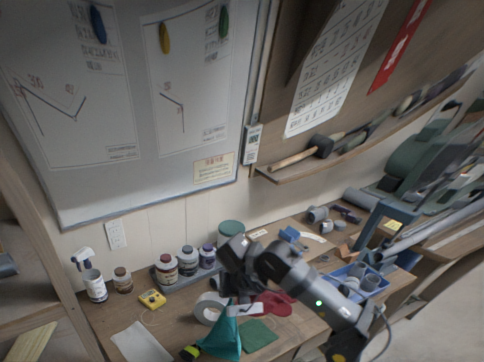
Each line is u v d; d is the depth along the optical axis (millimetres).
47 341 1051
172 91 911
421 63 1455
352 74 1255
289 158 1228
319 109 1245
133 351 1053
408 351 2174
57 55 782
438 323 2344
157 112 916
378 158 1715
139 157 963
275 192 1432
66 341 1059
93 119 849
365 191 1725
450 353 2172
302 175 1216
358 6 1140
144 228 1180
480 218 1561
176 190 1123
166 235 1265
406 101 1398
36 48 769
